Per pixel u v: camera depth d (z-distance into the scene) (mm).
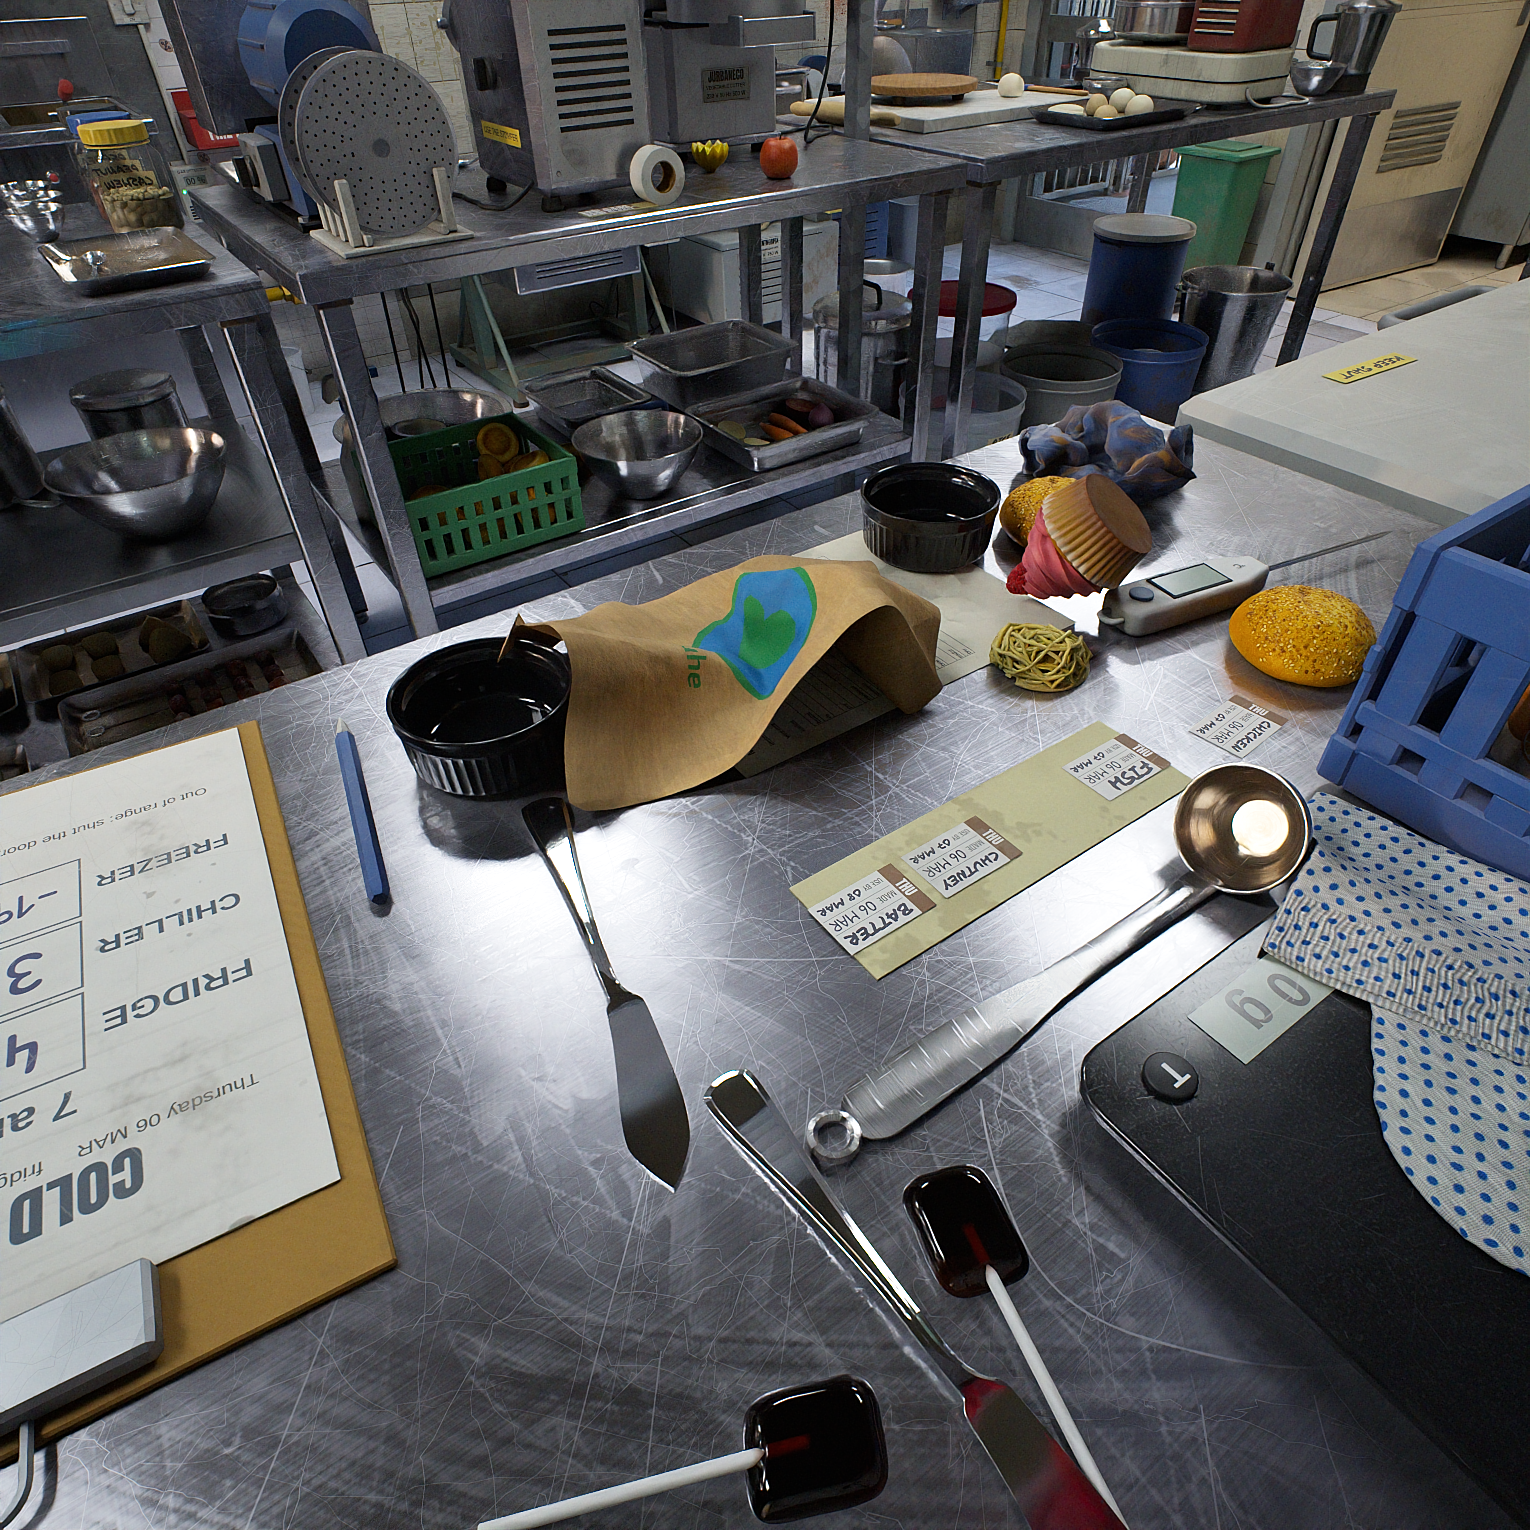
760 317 2364
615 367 3458
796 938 407
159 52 2743
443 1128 345
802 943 404
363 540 1730
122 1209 319
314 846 453
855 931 406
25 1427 271
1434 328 985
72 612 1320
